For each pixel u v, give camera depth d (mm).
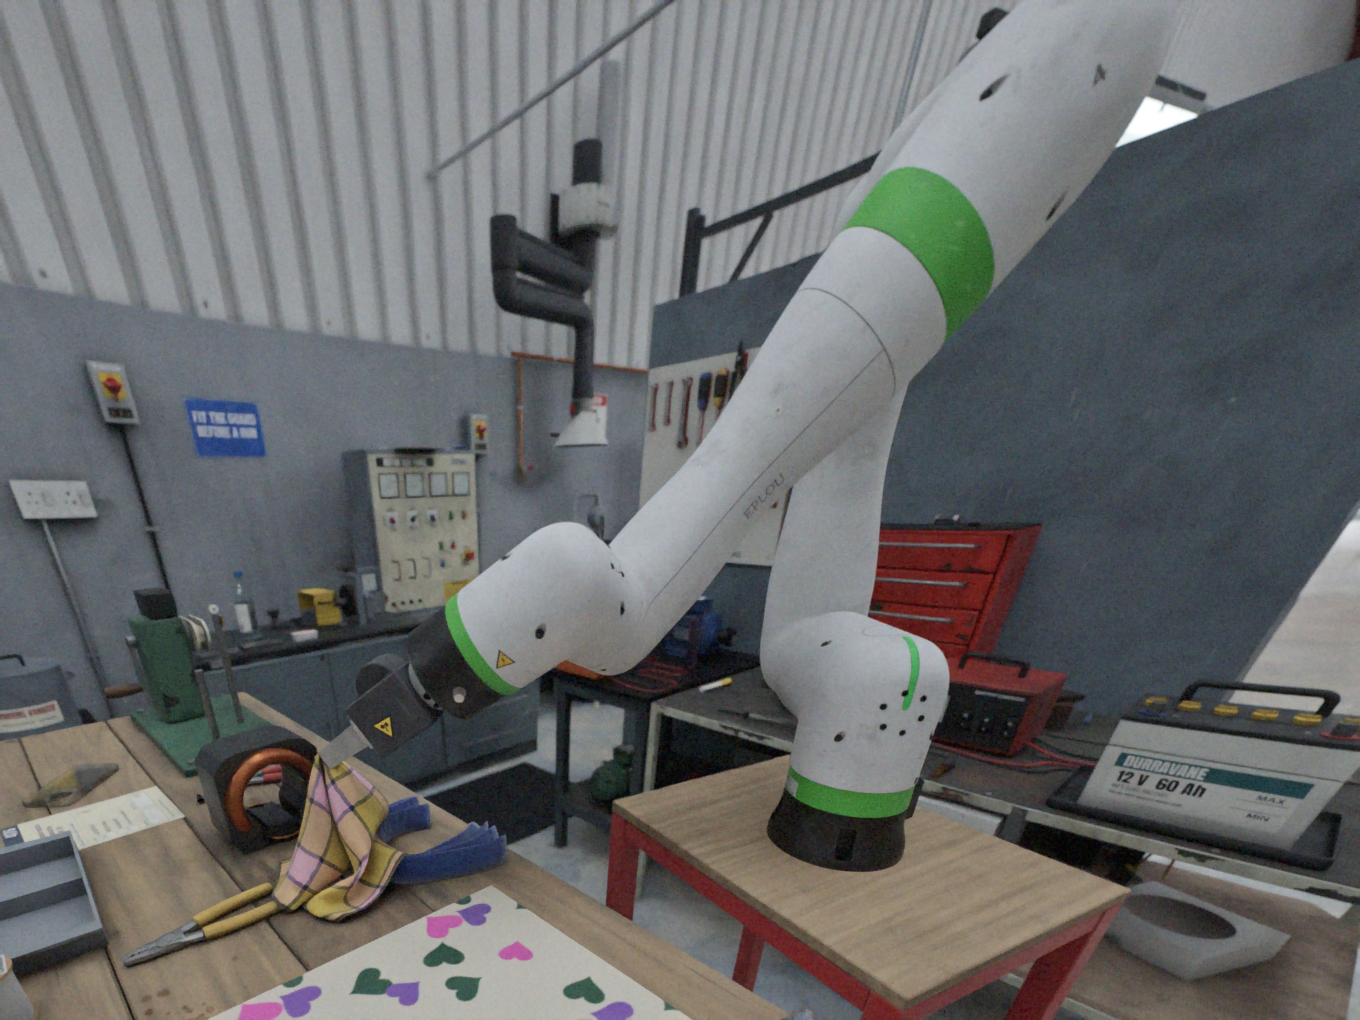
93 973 612
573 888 720
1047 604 1671
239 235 2434
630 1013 546
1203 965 1266
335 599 2559
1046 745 1428
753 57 3629
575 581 490
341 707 2541
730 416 548
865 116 4282
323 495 2931
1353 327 1268
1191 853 1064
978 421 1660
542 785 2987
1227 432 1394
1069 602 1640
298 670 2369
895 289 474
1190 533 1465
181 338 2405
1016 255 481
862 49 4063
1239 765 1030
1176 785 1082
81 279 2242
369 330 2825
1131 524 1523
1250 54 7631
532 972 596
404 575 2971
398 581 2963
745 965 1201
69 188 2138
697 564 583
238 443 2637
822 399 513
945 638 1662
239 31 2272
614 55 3101
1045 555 1645
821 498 718
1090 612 1617
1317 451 1328
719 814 842
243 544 2794
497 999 566
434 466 2861
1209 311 1369
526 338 3328
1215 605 1472
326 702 2491
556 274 2972
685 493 566
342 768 691
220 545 2738
